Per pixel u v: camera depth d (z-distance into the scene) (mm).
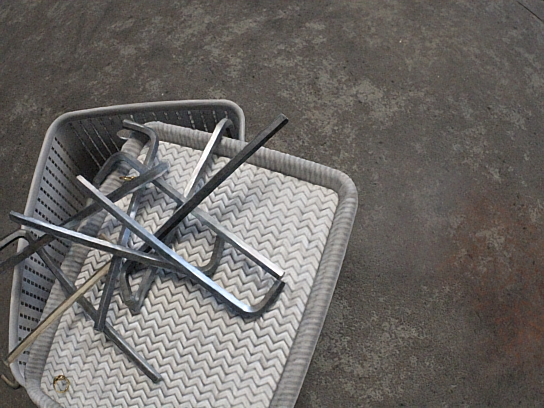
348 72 720
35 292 483
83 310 422
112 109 541
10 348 406
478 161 632
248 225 453
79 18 854
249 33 776
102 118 554
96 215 459
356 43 750
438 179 623
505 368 494
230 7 815
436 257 573
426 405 487
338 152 653
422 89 697
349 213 438
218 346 401
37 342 393
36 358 387
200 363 395
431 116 672
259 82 722
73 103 737
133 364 396
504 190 608
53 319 377
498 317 527
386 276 567
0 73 811
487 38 749
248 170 481
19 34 868
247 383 383
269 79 723
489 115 668
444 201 607
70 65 785
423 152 645
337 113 684
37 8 909
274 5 809
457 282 555
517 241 571
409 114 676
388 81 708
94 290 431
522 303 531
